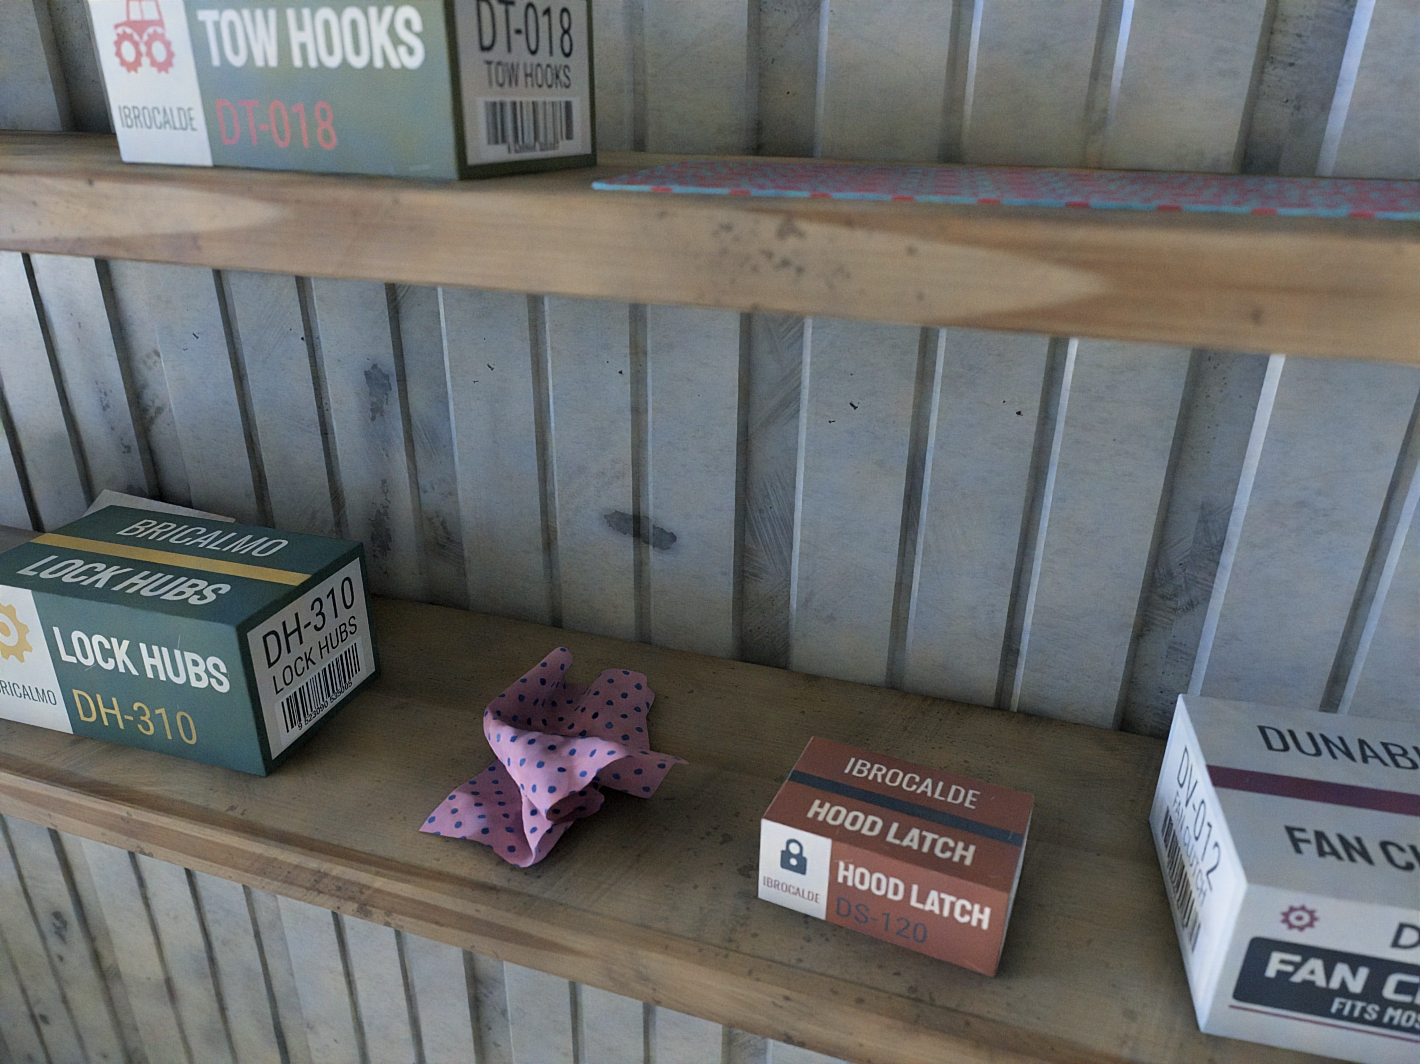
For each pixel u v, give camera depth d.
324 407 0.888
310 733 0.731
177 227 0.465
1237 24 0.568
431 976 1.147
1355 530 0.653
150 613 0.659
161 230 0.469
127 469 0.988
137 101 0.517
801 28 0.647
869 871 0.551
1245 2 0.563
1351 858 0.490
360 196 0.429
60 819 0.688
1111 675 0.745
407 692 0.790
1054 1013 0.523
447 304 0.803
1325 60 0.568
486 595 0.907
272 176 0.470
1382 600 0.665
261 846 0.630
